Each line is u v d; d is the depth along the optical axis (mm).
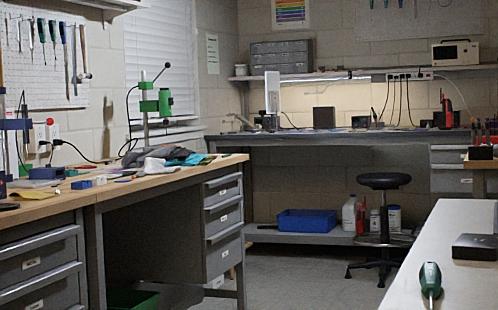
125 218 3155
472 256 964
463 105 4771
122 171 2711
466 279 870
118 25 3628
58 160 3125
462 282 857
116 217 3171
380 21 4894
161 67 4142
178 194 3050
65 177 2573
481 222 1239
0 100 2437
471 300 783
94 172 2804
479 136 2534
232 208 3333
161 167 2676
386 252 4214
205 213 3029
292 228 4846
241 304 3473
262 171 5325
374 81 4711
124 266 3178
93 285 2228
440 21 4753
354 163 5070
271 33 5209
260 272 4469
